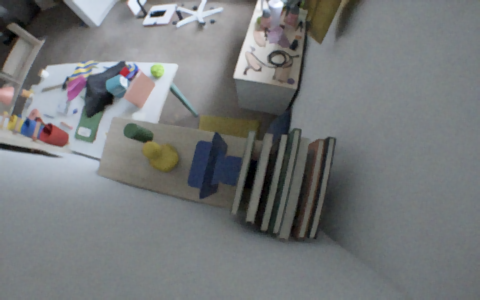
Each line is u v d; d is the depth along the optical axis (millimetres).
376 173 239
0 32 1751
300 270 175
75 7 1307
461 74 106
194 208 381
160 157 422
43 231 108
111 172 460
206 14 1653
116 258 123
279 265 183
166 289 105
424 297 97
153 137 469
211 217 338
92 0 1438
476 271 63
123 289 90
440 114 137
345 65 417
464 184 100
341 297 124
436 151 139
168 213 298
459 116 112
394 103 218
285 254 217
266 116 1555
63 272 78
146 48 1665
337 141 405
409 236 148
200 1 1740
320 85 631
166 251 164
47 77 899
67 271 81
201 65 1622
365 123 294
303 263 195
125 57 1659
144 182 456
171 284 113
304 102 870
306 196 284
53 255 88
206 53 1639
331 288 140
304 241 284
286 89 1076
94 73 873
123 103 853
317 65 721
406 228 156
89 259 106
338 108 432
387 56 237
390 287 136
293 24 1041
